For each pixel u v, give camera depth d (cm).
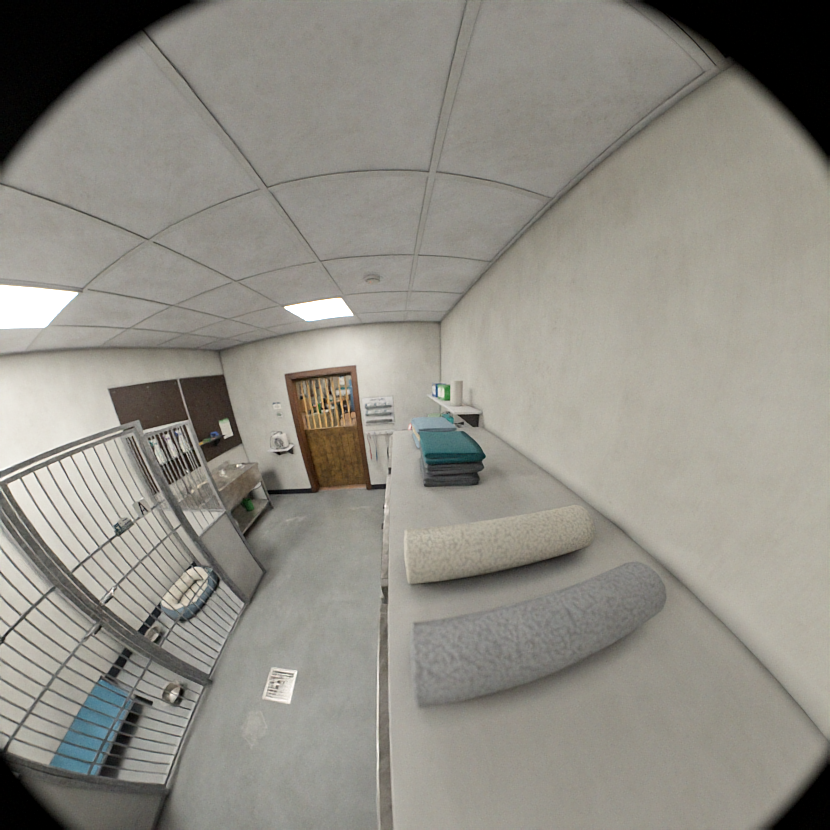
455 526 40.6
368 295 151.5
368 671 111.3
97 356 70.1
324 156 27.9
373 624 146.5
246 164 22.2
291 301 136.7
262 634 125.2
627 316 36.7
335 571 197.1
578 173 27.6
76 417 60.2
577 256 45.0
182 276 58.4
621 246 30.1
